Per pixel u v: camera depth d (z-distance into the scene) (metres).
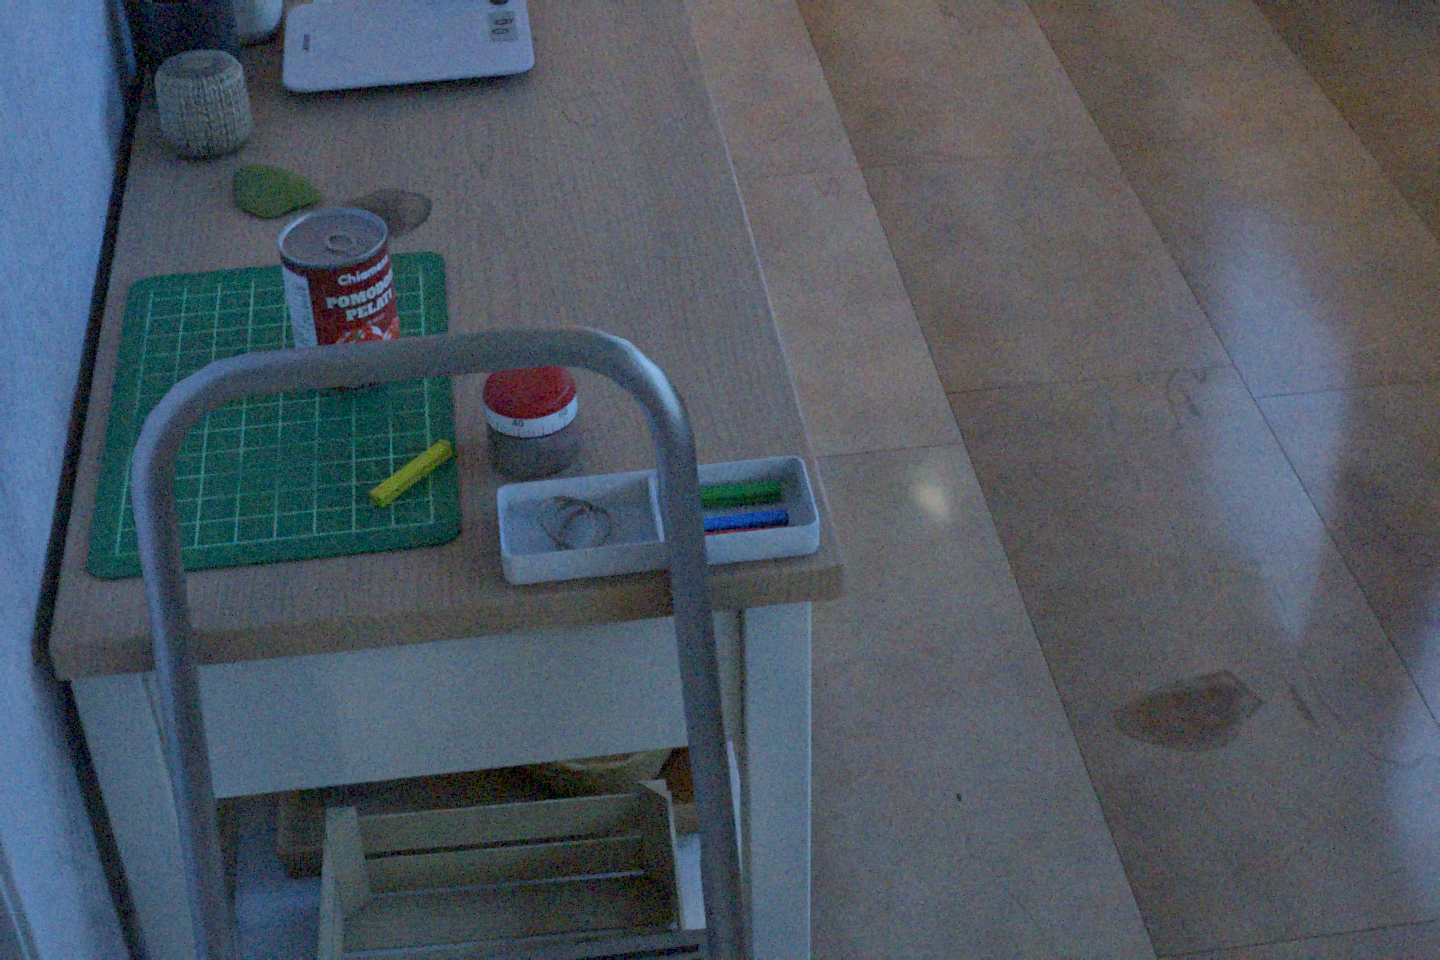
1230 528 2.643
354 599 1.346
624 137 1.807
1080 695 2.416
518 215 1.710
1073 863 2.219
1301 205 3.247
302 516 1.408
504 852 1.906
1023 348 2.961
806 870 1.554
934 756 2.346
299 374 1.244
